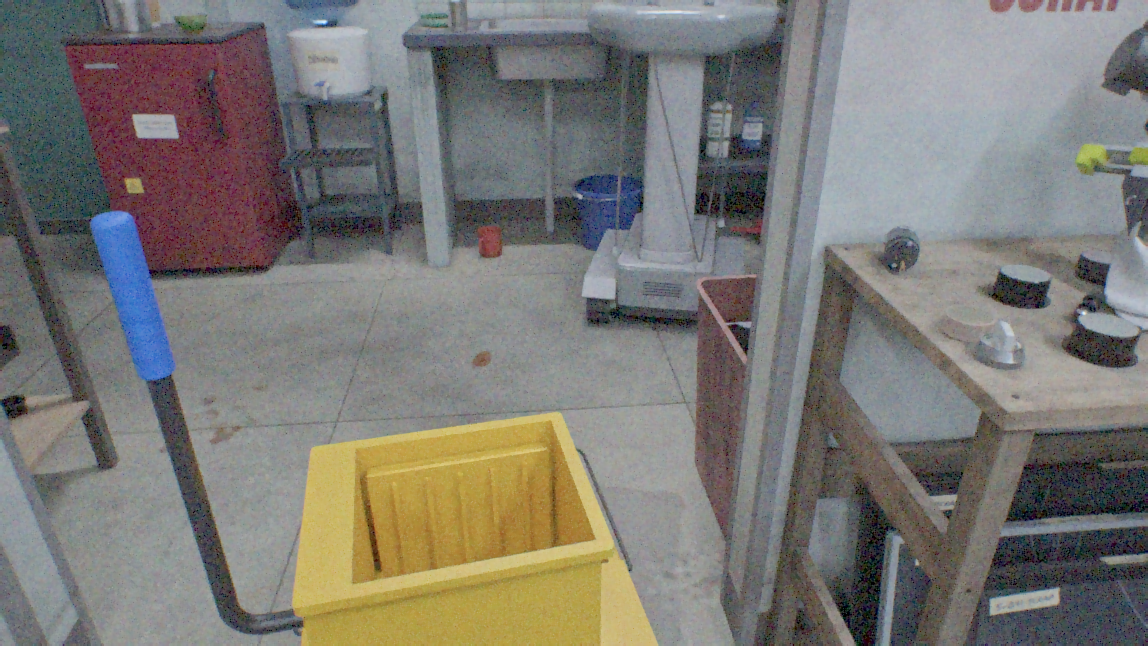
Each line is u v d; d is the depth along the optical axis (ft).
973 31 2.743
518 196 10.692
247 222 8.654
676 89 6.707
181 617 4.416
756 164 9.122
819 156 2.899
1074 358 2.204
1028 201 3.078
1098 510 3.631
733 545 4.182
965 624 2.343
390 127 9.903
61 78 9.961
